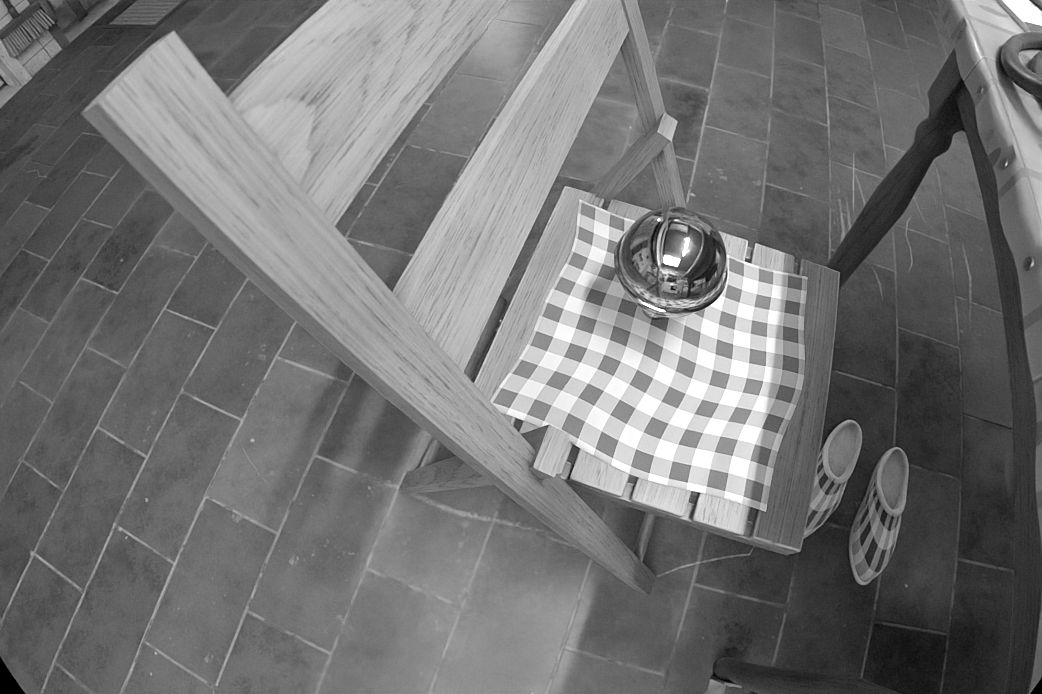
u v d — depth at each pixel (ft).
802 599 2.638
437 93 4.594
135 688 2.393
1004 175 0.887
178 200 0.515
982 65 1.011
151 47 0.453
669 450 1.644
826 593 2.642
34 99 5.192
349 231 3.881
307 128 0.627
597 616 2.661
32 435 3.131
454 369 0.951
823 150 4.229
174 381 3.332
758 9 5.335
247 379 3.337
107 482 2.987
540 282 1.936
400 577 2.772
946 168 4.180
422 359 0.872
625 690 2.470
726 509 1.555
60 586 2.644
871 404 3.161
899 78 4.816
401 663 2.552
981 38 1.055
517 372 1.773
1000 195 0.891
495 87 4.609
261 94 0.560
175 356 3.422
